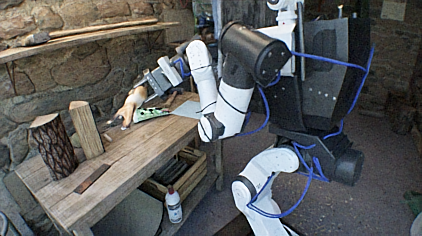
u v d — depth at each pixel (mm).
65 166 743
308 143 629
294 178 1803
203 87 685
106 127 1073
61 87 952
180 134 1009
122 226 1179
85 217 615
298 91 542
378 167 1858
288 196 1631
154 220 1161
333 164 585
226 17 2555
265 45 408
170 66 622
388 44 2621
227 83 520
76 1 915
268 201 1023
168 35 1494
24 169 780
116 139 981
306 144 636
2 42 689
